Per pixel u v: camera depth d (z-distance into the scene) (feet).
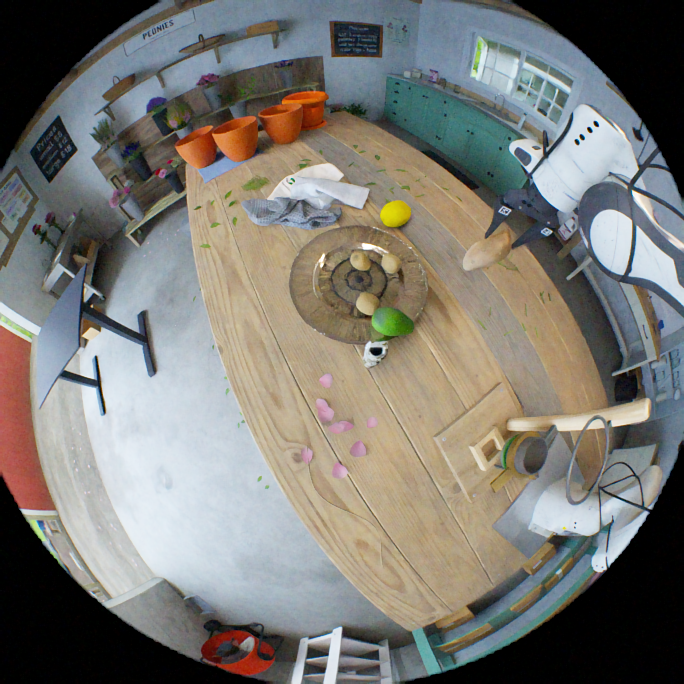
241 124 2.341
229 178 2.465
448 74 5.021
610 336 4.243
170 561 2.464
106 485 3.137
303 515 1.178
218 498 3.481
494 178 5.992
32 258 2.255
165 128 4.285
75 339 2.191
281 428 1.414
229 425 4.100
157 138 4.903
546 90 5.301
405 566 0.956
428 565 0.935
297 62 4.745
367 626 1.792
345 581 2.669
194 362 4.597
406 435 1.388
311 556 2.993
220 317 1.722
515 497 1.073
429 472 1.260
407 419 1.408
